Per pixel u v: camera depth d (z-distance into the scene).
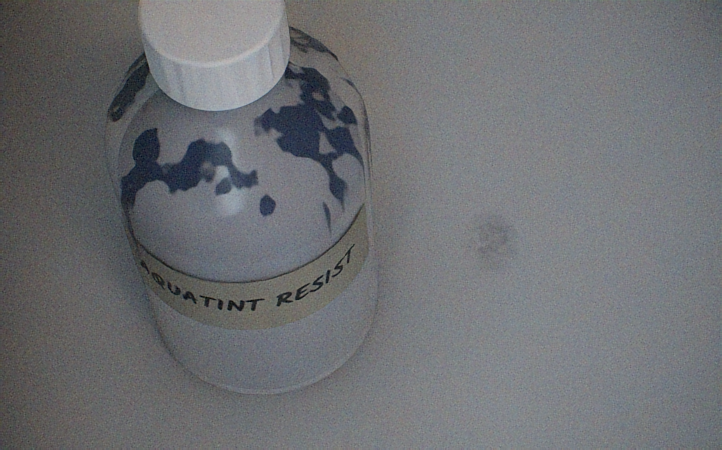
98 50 0.531
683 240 0.492
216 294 0.421
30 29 0.536
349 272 0.436
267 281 0.416
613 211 0.497
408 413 0.469
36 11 0.539
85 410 0.473
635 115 0.512
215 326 0.436
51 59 0.530
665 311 0.481
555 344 0.478
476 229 0.496
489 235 0.495
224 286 0.416
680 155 0.505
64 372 0.479
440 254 0.493
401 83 0.521
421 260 0.492
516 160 0.507
